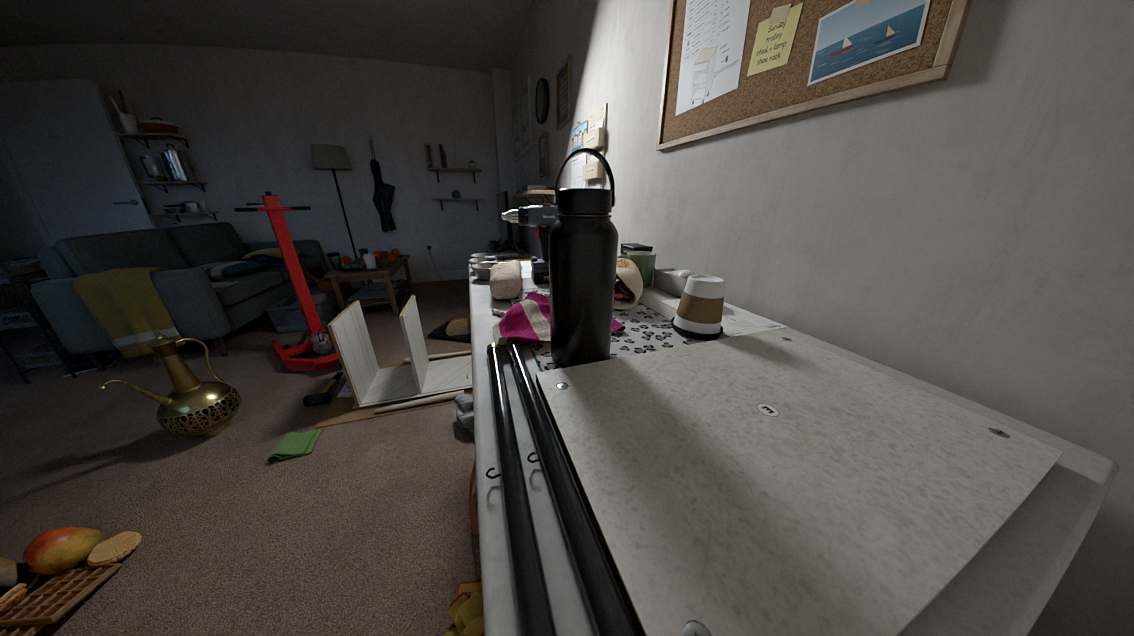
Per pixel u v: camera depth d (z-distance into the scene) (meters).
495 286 0.634
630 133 1.009
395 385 1.483
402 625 0.630
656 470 0.221
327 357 1.606
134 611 0.600
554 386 0.325
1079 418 0.264
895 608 0.137
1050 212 0.270
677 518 0.186
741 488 0.206
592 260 0.322
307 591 0.678
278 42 2.282
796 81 0.484
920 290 0.379
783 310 0.571
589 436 0.254
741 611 0.140
